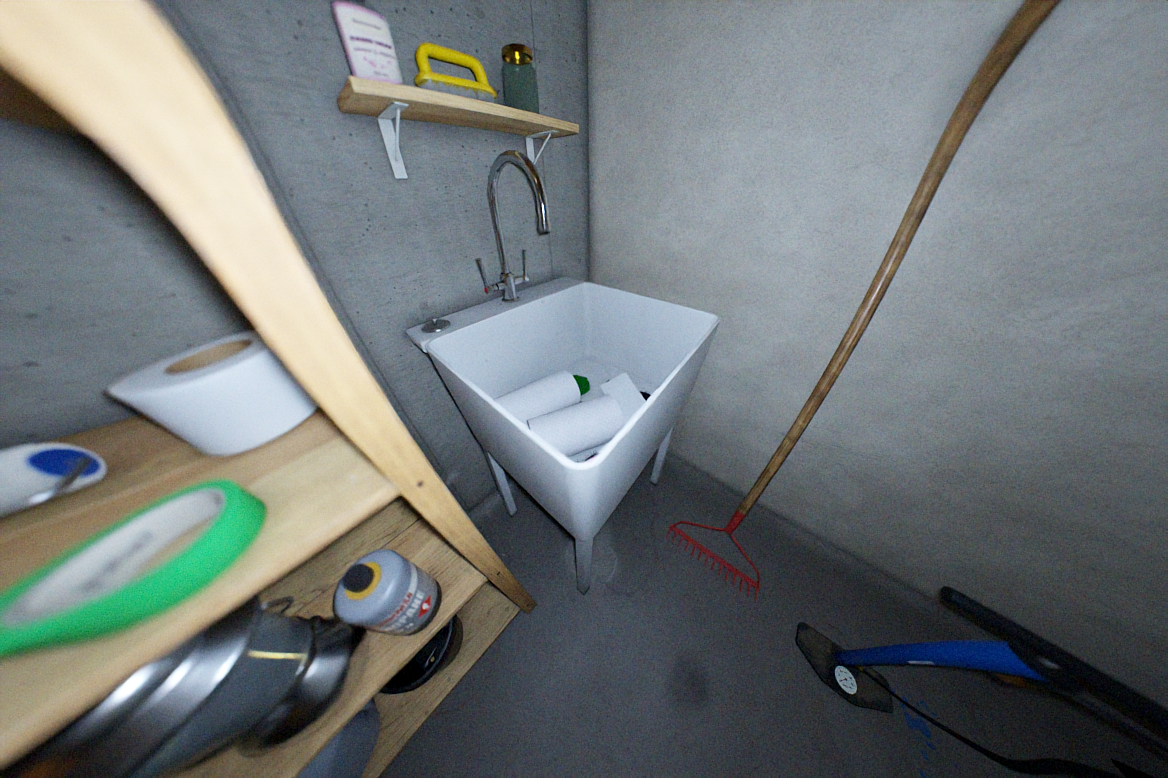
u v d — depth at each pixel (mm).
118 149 86
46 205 239
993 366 436
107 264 267
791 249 600
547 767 489
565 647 681
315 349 161
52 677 133
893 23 350
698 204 693
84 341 272
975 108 317
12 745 125
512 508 989
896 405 582
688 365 508
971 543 571
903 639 629
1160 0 267
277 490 233
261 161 333
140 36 83
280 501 224
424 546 505
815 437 758
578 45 647
